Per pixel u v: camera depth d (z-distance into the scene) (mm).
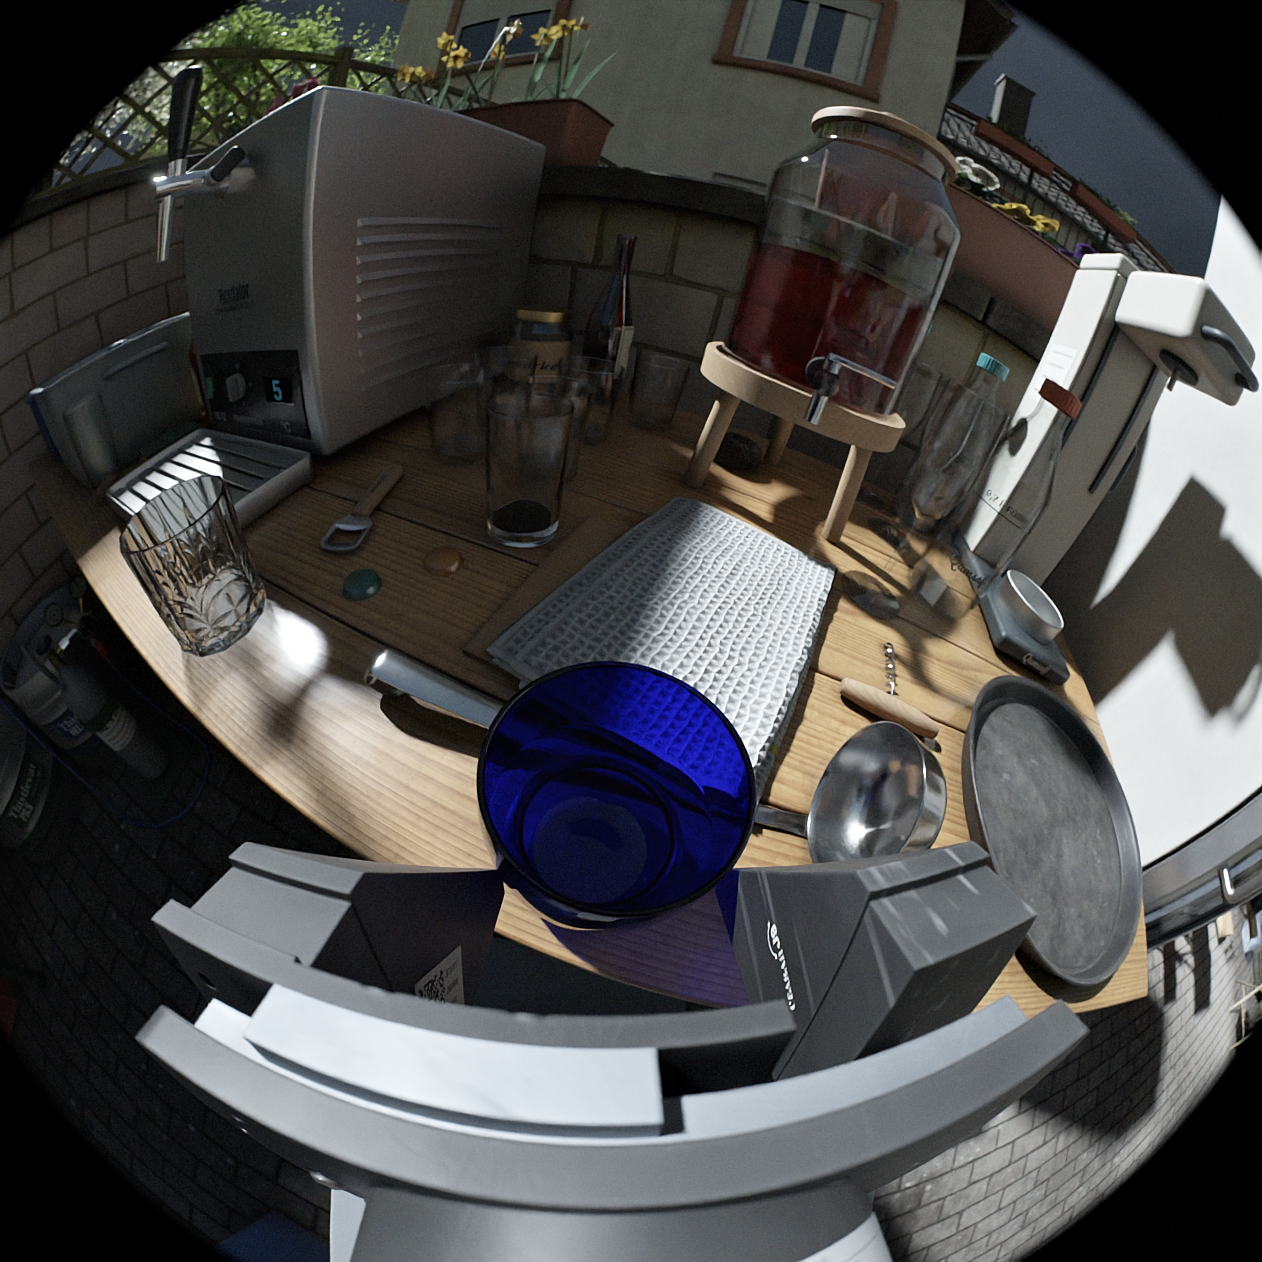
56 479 308
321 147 143
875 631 353
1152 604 309
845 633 342
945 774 260
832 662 316
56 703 453
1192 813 170
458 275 398
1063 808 244
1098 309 196
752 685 270
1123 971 130
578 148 446
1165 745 243
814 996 56
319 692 222
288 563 285
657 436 542
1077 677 394
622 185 423
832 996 51
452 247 360
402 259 311
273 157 137
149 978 377
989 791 249
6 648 359
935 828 151
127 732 584
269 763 186
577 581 309
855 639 340
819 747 261
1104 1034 439
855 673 313
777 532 429
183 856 613
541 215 509
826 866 75
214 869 631
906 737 194
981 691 292
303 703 215
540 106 357
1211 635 196
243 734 191
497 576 313
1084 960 146
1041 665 351
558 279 591
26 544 412
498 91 2042
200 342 295
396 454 416
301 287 236
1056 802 248
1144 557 330
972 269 368
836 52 1084
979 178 269
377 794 193
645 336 628
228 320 269
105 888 445
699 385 661
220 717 192
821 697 290
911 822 186
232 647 225
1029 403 358
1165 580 286
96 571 226
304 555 293
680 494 442
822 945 58
